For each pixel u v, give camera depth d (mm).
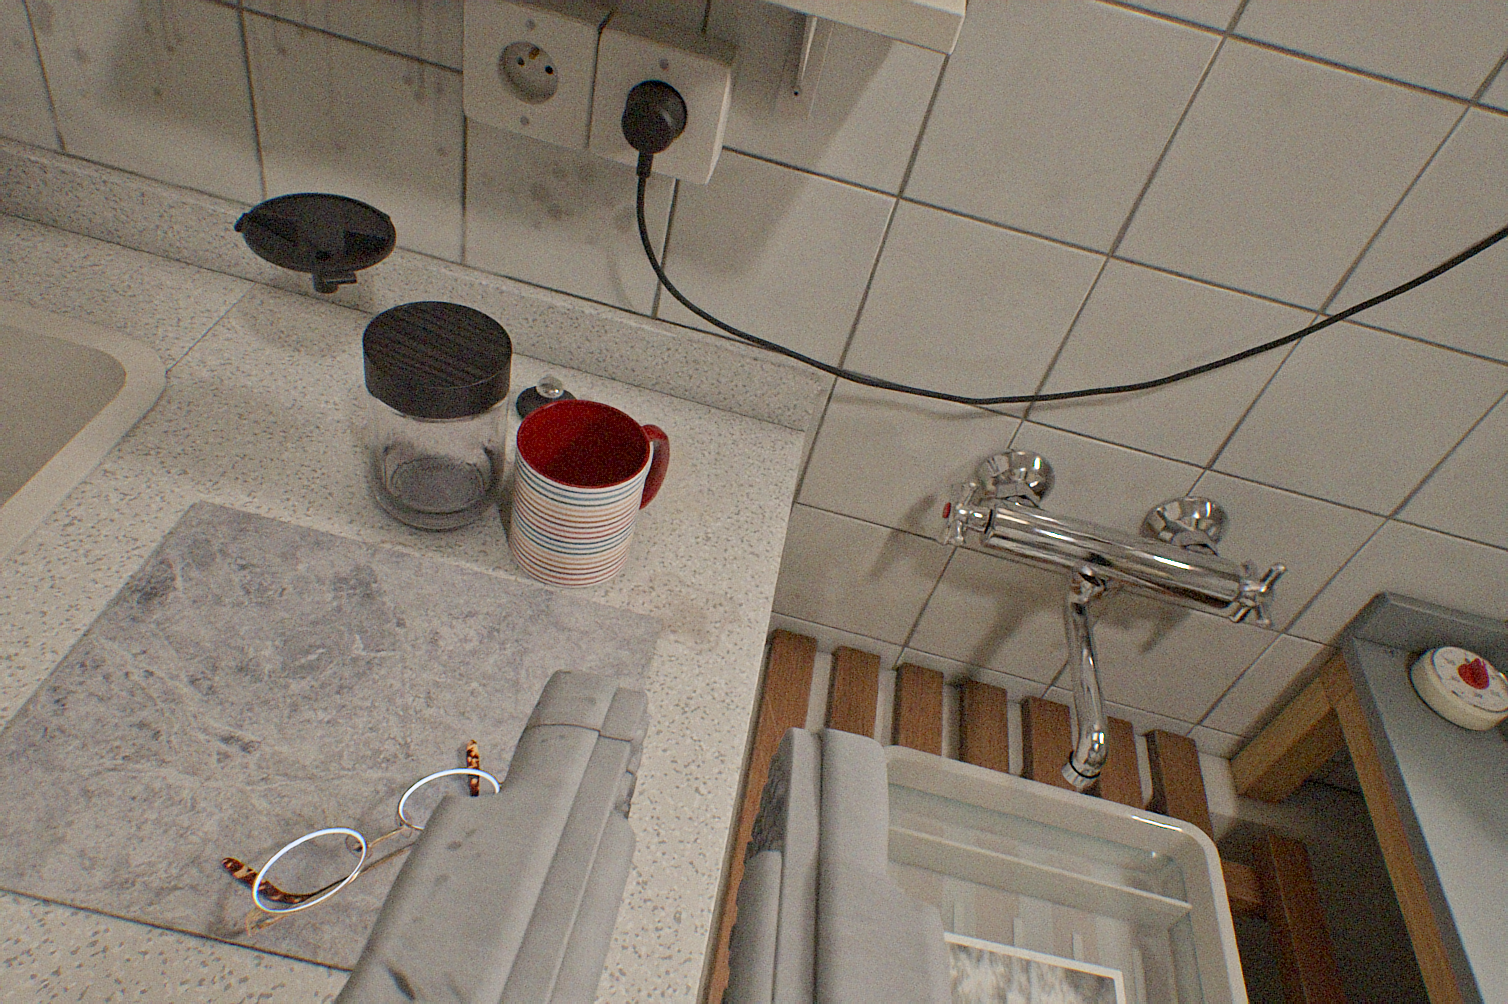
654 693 638
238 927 492
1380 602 889
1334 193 674
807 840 93
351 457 722
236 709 568
